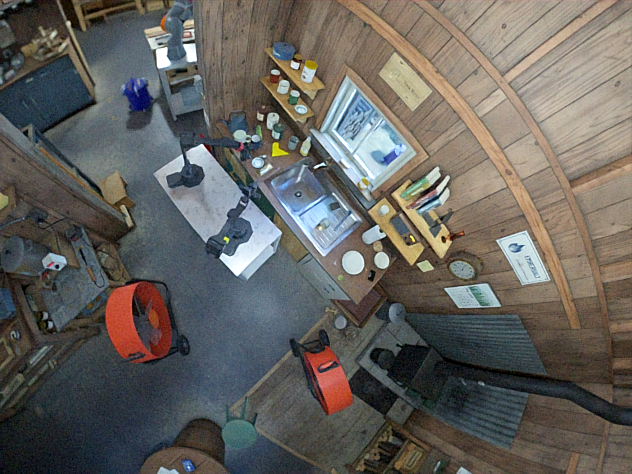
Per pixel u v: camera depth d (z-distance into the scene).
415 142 1.094
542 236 0.886
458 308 1.755
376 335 2.409
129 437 0.692
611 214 0.641
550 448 0.859
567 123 0.618
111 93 1.399
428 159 1.124
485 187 0.993
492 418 1.493
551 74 0.552
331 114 1.396
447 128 0.943
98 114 1.278
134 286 0.969
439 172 1.128
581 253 0.777
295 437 1.537
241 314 1.789
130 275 1.286
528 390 1.033
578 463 0.589
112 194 1.188
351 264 1.619
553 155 0.677
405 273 1.977
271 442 1.403
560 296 0.978
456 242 1.344
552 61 0.518
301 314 2.101
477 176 0.990
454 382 2.270
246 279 1.789
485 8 0.541
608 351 0.832
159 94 1.827
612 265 0.706
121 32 1.473
